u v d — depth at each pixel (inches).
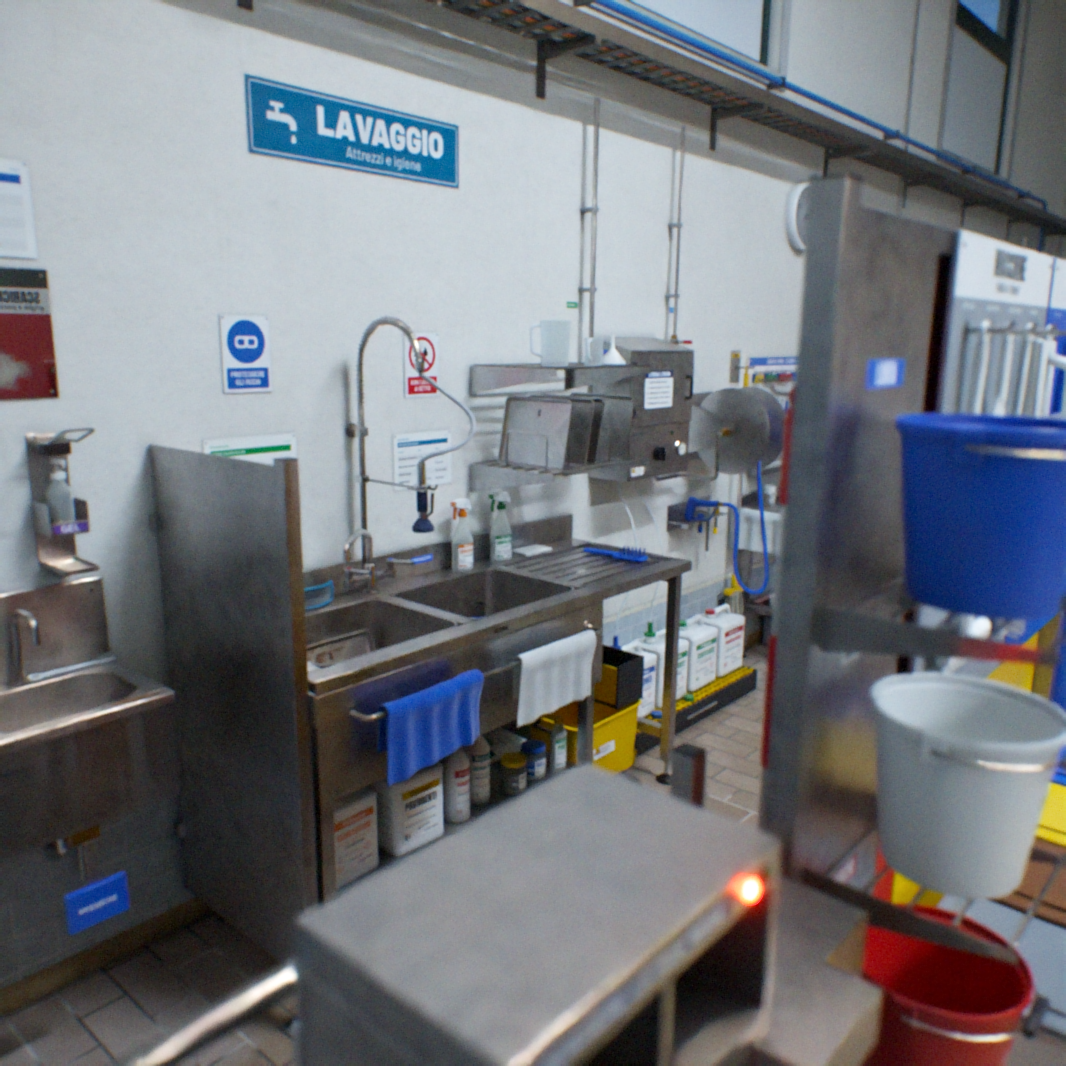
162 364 94.92
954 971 59.67
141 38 88.50
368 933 31.19
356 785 92.26
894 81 218.93
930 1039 51.88
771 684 57.84
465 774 110.39
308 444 109.86
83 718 79.91
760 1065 38.48
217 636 91.66
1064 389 71.69
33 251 84.05
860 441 50.98
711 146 164.33
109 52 86.53
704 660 169.18
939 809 49.60
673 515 173.59
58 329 86.83
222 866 98.74
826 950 44.46
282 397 106.20
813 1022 39.76
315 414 109.96
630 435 145.72
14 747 75.86
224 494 86.54
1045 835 82.04
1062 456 43.44
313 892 87.82
